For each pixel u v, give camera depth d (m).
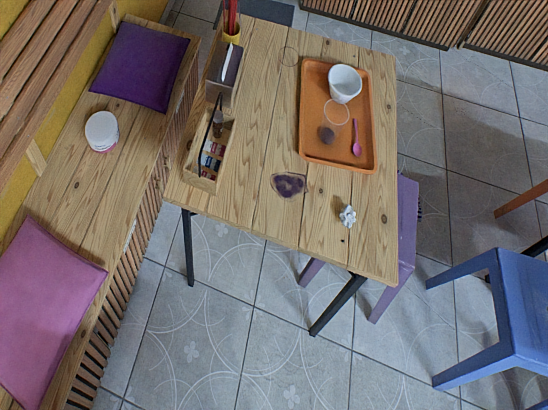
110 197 1.414
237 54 1.212
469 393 1.500
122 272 1.424
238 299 1.665
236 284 1.695
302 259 1.755
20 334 1.099
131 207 1.396
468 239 1.812
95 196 1.415
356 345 1.579
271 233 1.012
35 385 1.052
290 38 1.374
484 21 2.237
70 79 1.553
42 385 1.061
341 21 2.547
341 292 1.234
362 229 1.021
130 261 1.495
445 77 2.316
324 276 1.717
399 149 2.056
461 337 1.600
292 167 1.112
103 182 1.444
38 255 1.213
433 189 1.941
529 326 1.193
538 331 1.186
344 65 1.228
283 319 1.627
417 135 2.102
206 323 1.614
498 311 1.257
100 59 1.755
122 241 1.332
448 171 1.994
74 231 1.348
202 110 1.210
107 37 1.790
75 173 1.462
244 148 1.142
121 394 1.483
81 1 1.463
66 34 1.397
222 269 1.727
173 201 1.060
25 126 1.279
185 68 1.734
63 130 1.558
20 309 1.129
